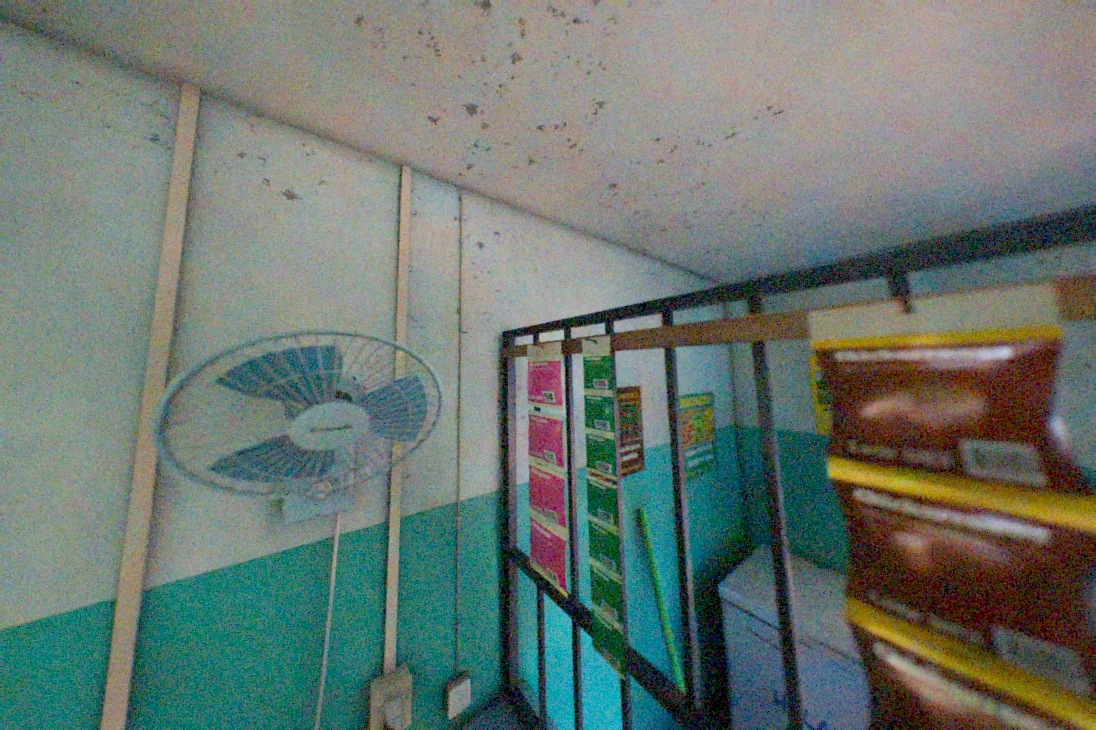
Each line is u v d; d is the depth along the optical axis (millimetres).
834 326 265
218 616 464
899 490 231
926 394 212
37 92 415
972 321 209
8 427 377
